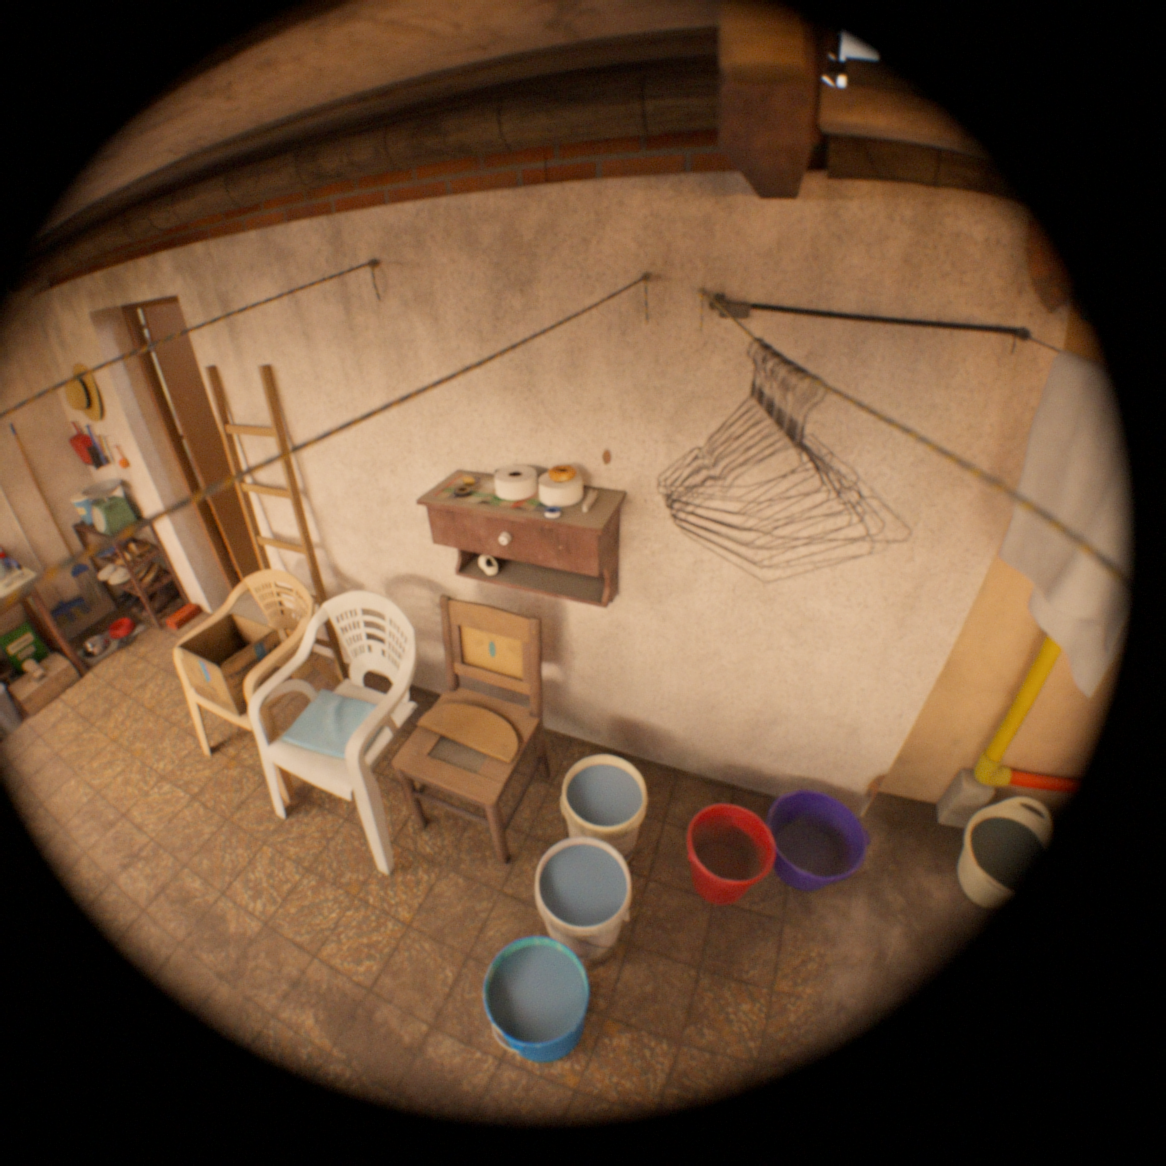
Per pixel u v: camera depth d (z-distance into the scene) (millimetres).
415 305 1628
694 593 1753
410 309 1642
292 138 1326
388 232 1534
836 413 1295
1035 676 1428
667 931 1671
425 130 1140
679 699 2032
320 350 1876
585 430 1612
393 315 1678
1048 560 845
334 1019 1447
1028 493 931
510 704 2042
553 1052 1251
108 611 3465
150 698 2734
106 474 3120
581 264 1367
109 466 3047
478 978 1573
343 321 1769
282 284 1792
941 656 1493
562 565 1607
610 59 866
